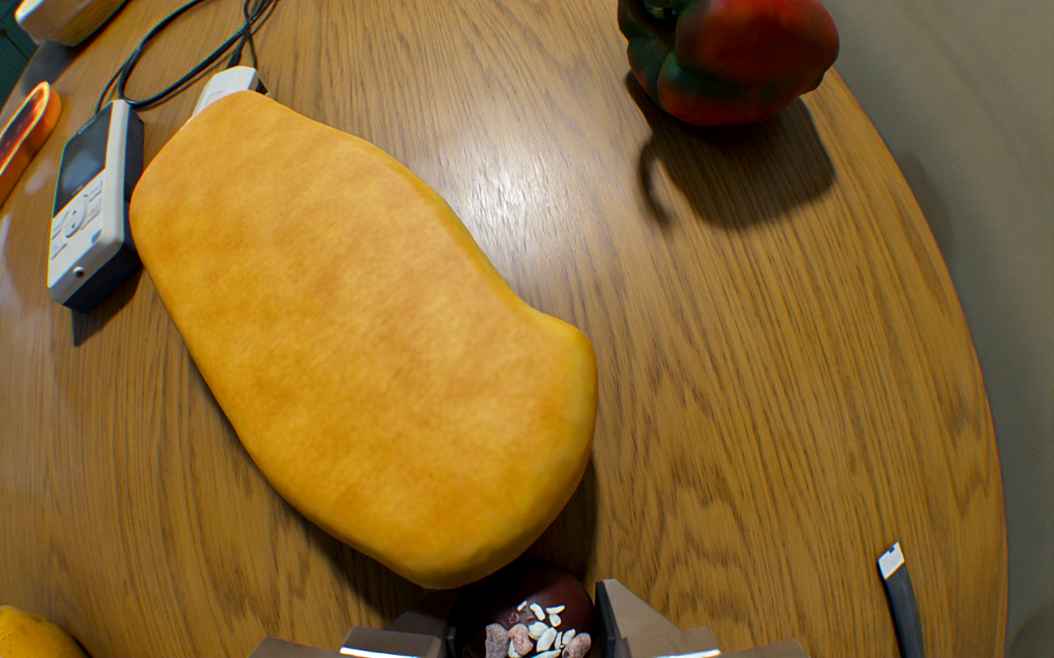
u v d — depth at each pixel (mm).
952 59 132
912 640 107
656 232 161
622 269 157
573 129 175
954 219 172
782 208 163
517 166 171
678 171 168
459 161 172
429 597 112
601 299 155
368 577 133
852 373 144
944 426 135
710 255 158
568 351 91
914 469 132
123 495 141
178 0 247
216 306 98
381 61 193
